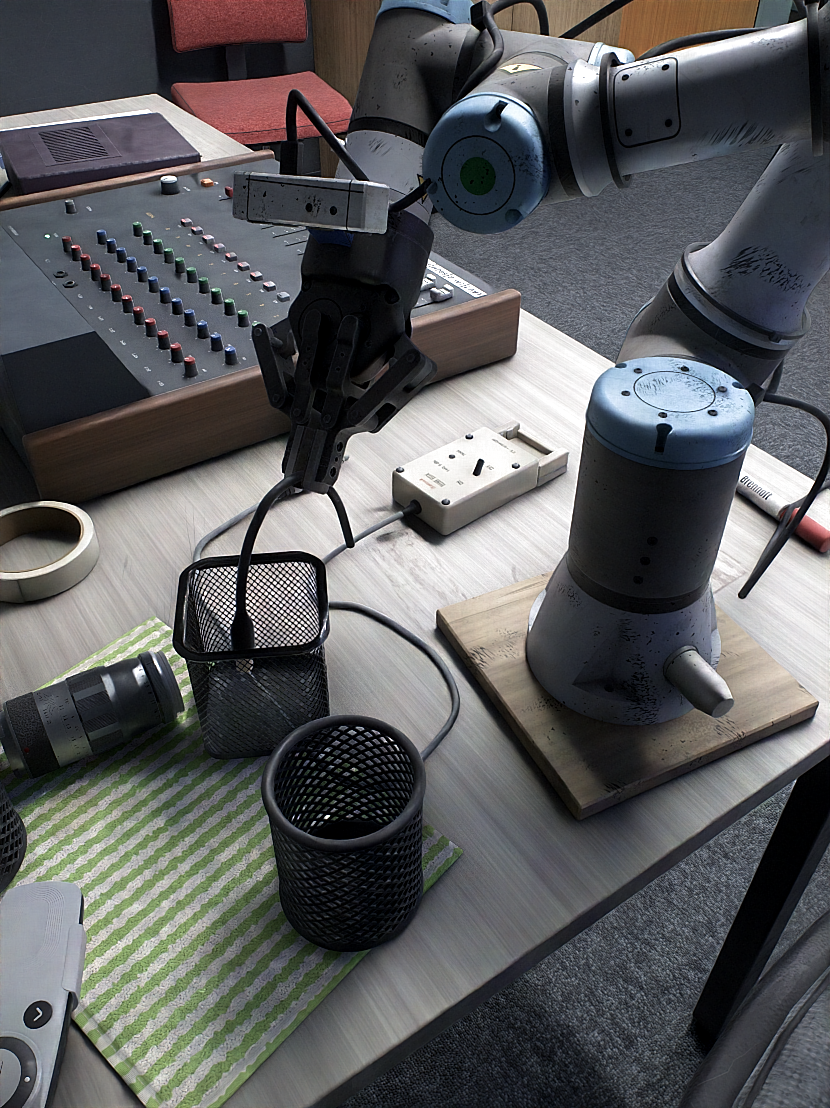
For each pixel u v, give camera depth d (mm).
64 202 1146
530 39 538
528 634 631
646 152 443
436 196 465
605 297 2833
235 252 1034
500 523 776
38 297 771
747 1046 281
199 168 1232
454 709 617
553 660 598
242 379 809
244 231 1080
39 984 458
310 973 484
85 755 570
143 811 558
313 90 2838
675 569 535
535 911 514
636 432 485
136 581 718
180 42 2786
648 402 500
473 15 538
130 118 1395
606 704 586
